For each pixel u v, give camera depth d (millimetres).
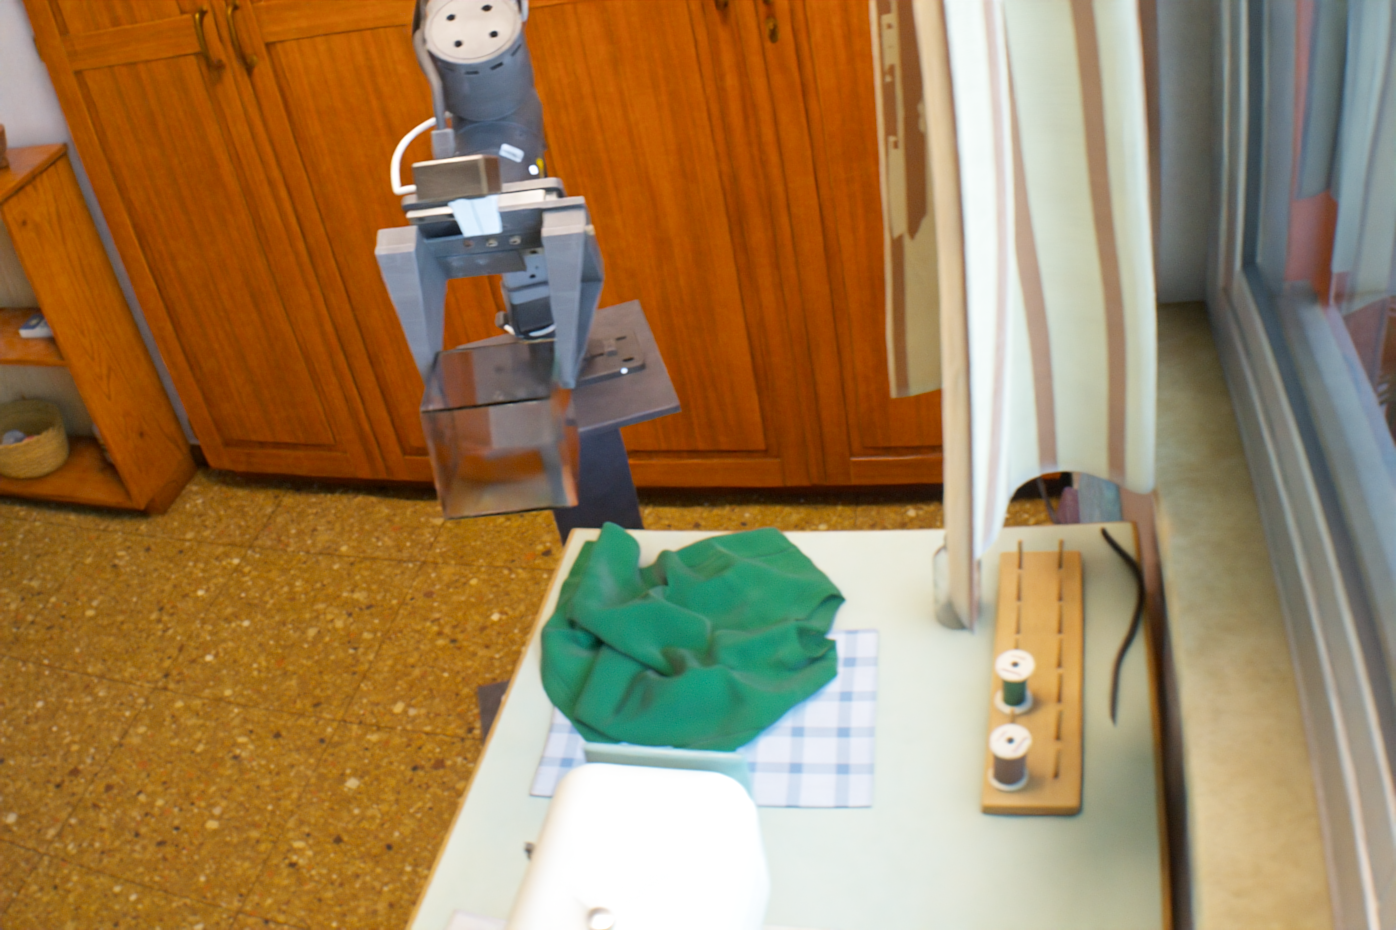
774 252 1889
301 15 1956
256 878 1627
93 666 2137
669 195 1903
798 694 868
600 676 931
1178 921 663
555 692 948
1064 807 711
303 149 2086
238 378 2385
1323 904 437
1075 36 598
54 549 2508
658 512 2230
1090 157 620
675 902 464
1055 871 678
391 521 2383
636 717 888
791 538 1054
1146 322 636
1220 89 792
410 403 2269
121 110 2167
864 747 822
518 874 791
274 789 1791
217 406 2443
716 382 2037
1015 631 863
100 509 2618
